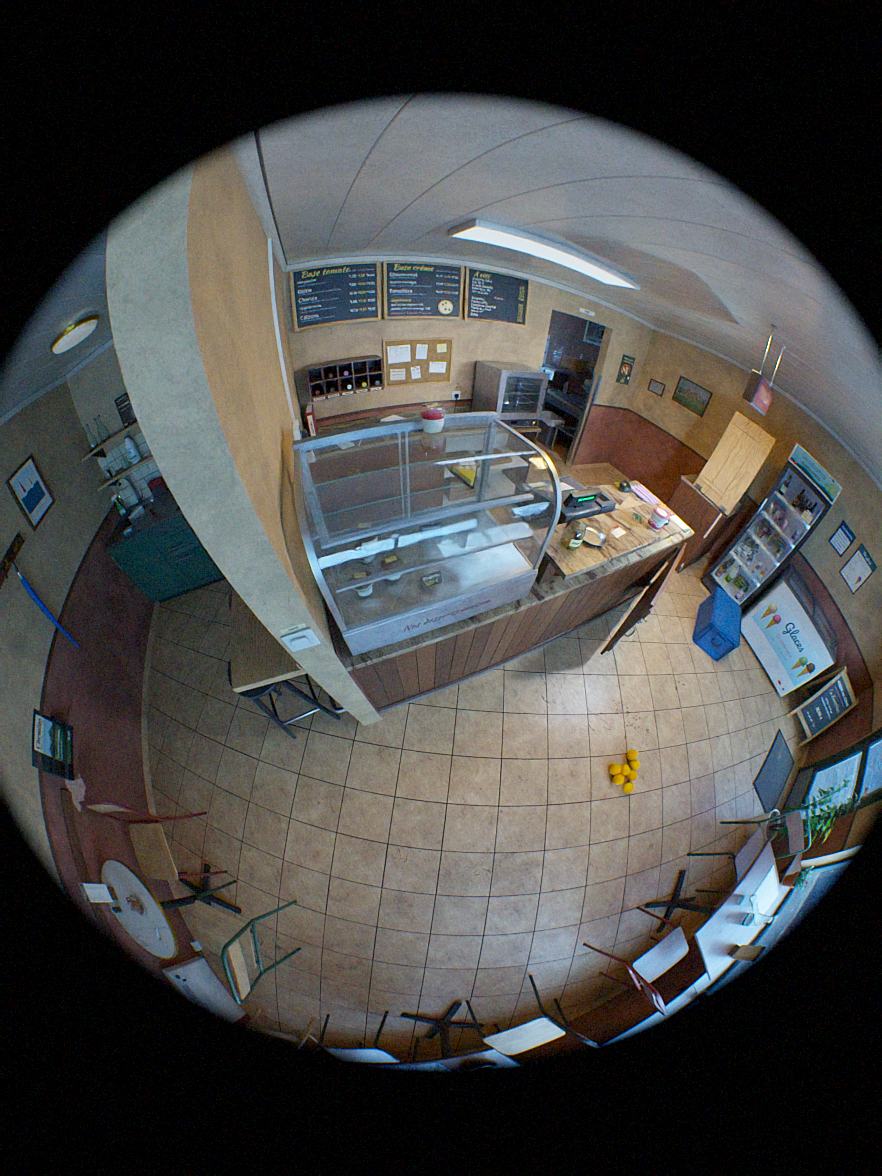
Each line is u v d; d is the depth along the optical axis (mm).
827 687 1008
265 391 599
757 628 1865
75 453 826
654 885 850
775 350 531
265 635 913
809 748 1047
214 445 298
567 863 1089
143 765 1067
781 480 1325
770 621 1703
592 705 1757
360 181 230
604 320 2046
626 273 794
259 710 1604
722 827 987
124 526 1486
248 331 406
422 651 1185
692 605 2345
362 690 1205
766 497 1534
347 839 1173
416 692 1604
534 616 1419
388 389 2120
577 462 3724
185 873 693
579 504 1257
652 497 1794
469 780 1457
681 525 1618
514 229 611
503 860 1135
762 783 1096
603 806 1309
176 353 177
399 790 1399
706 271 327
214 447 300
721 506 1890
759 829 619
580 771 1473
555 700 1786
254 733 1500
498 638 1442
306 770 1410
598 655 2003
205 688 1626
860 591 773
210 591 2171
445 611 976
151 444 238
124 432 1075
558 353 3856
